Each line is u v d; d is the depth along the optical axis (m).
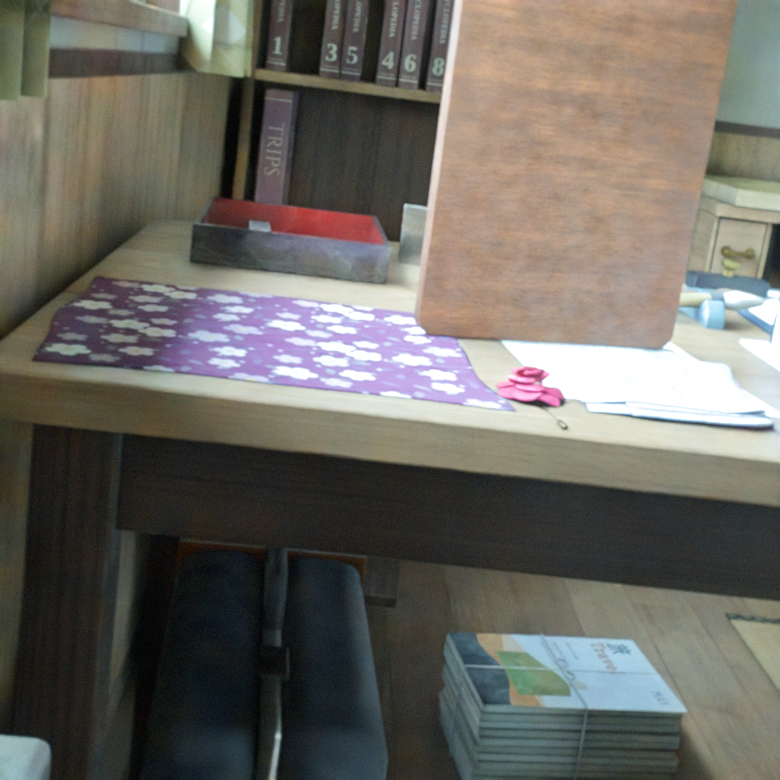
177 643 1.075
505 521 0.826
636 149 1.005
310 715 0.978
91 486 0.795
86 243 1.160
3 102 0.824
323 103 2.685
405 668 2.019
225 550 1.276
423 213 1.339
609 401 0.839
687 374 0.916
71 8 0.903
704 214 2.432
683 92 1.003
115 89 1.219
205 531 0.822
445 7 2.408
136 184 1.414
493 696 1.662
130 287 1.035
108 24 1.069
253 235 1.190
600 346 1.047
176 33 1.457
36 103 0.912
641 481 0.775
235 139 2.690
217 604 1.150
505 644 1.821
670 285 1.047
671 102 1.002
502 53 0.951
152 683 1.531
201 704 0.972
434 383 0.847
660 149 1.011
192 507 0.817
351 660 1.078
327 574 1.249
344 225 1.432
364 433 0.762
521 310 1.015
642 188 1.016
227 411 0.756
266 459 0.811
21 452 0.993
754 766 1.861
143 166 1.450
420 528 0.826
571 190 0.998
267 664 1.032
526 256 1.003
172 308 0.976
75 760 0.843
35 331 0.847
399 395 0.802
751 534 0.833
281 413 0.758
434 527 0.826
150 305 0.976
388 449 0.765
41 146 0.942
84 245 1.152
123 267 1.124
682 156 1.018
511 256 0.999
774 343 1.075
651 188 1.018
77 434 0.786
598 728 1.683
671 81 0.997
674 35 0.987
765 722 2.002
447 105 0.951
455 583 2.385
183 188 1.859
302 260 1.199
